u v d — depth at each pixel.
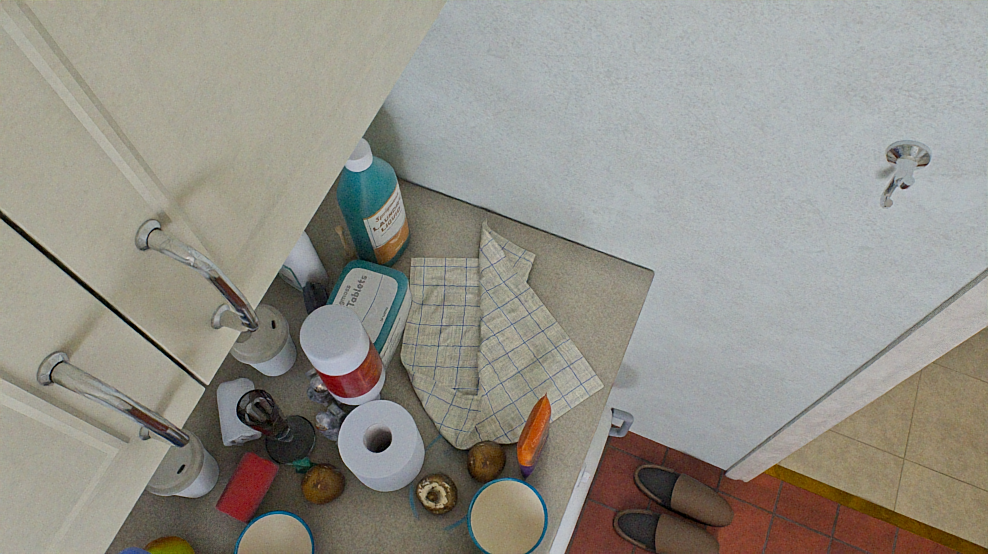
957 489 1.947
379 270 1.135
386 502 1.067
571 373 1.147
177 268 0.497
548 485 1.076
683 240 1.115
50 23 0.336
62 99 0.358
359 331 0.879
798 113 0.808
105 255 0.426
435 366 1.154
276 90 0.527
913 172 0.812
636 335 1.476
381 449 1.101
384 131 1.200
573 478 1.080
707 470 1.977
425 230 1.262
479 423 1.107
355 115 0.666
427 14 0.736
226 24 0.450
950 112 0.725
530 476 1.082
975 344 2.123
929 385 2.072
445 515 1.059
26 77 0.335
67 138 0.370
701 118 0.877
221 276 0.471
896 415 2.036
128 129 0.407
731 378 1.466
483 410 1.107
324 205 1.286
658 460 1.990
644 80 0.862
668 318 1.355
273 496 1.072
